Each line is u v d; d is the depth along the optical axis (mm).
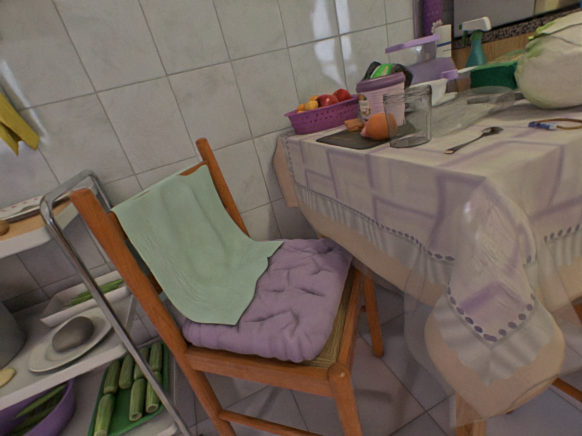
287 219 1180
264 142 1050
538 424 732
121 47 821
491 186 351
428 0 1056
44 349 726
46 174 850
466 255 374
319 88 1061
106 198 888
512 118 542
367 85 659
